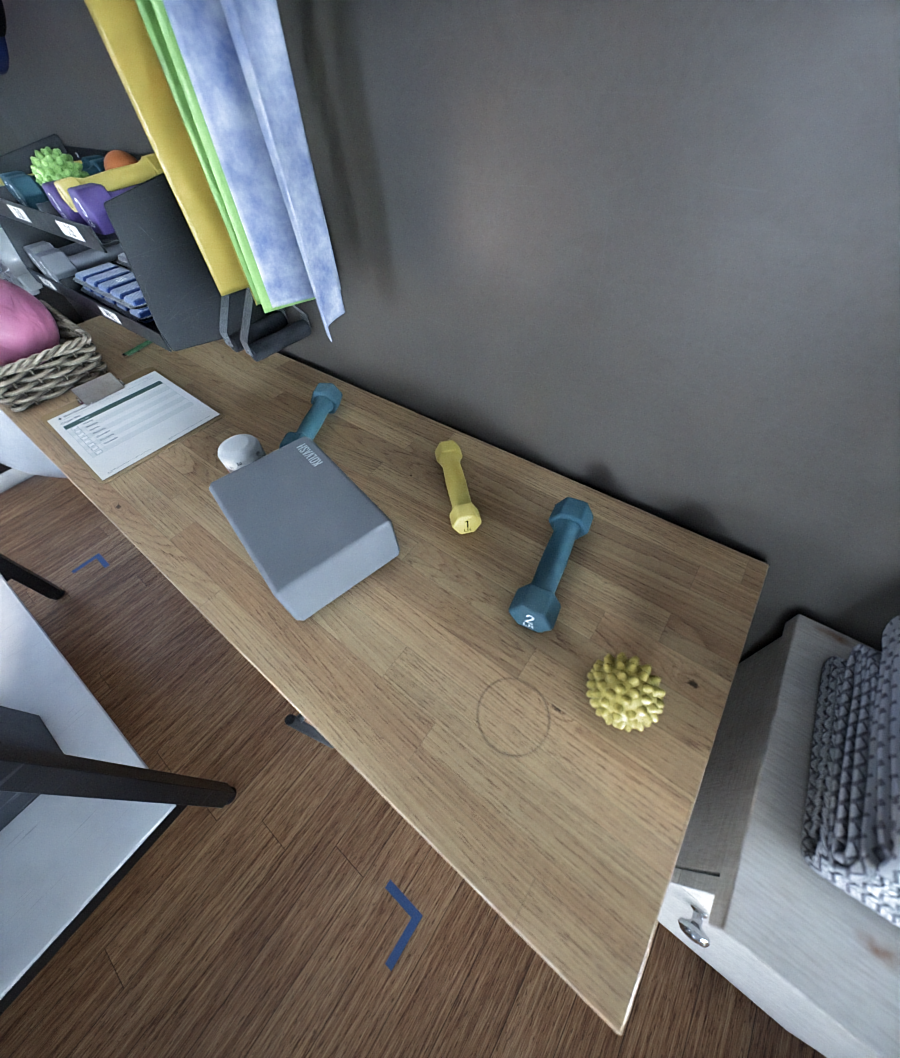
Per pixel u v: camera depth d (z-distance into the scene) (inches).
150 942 36.01
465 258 18.82
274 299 20.26
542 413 22.19
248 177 16.88
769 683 19.97
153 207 22.82
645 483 21.07
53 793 25.06
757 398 15.25
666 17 10.63
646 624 17.48
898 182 10.12
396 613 18.51
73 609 58.62
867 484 14.92
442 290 20.83
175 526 22.76
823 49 9.53
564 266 16.36
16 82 33.05
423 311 22.57
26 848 33.54
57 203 23.31
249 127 15.94
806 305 12.68
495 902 12.20
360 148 18.38
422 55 14.53
